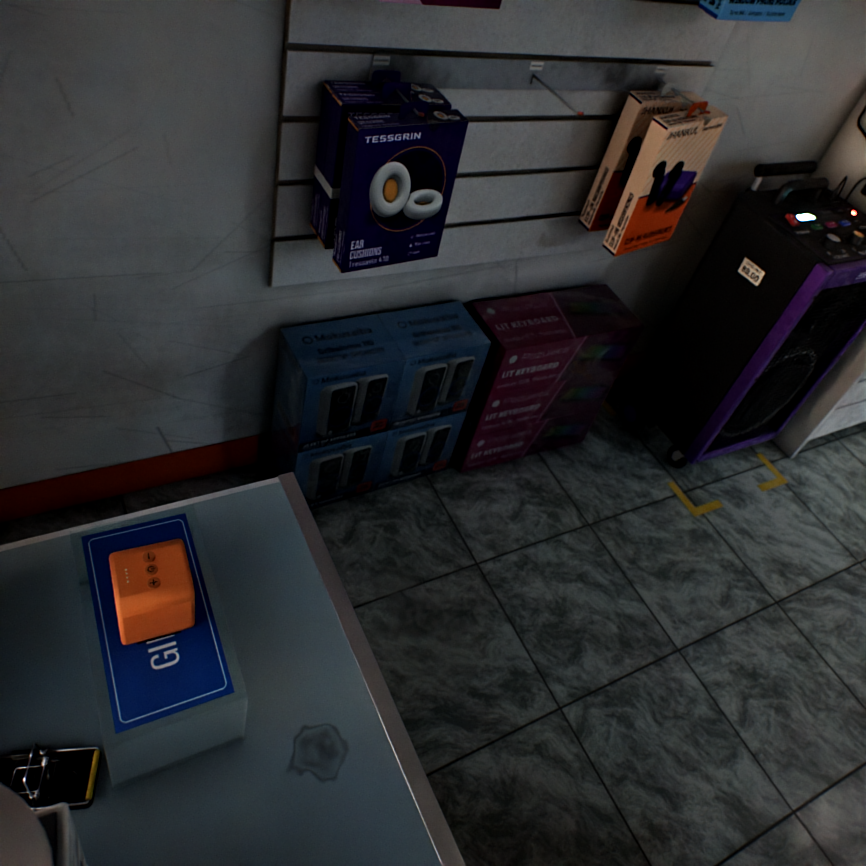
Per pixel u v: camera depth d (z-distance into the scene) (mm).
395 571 1540
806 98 1676
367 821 692
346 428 1453
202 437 1513
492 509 1718
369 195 1083
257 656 773
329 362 1336
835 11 1527
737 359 1671
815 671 1622
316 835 674
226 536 862
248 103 1071
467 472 1780
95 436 1377
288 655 782
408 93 1089
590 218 1490
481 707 1383
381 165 1058
